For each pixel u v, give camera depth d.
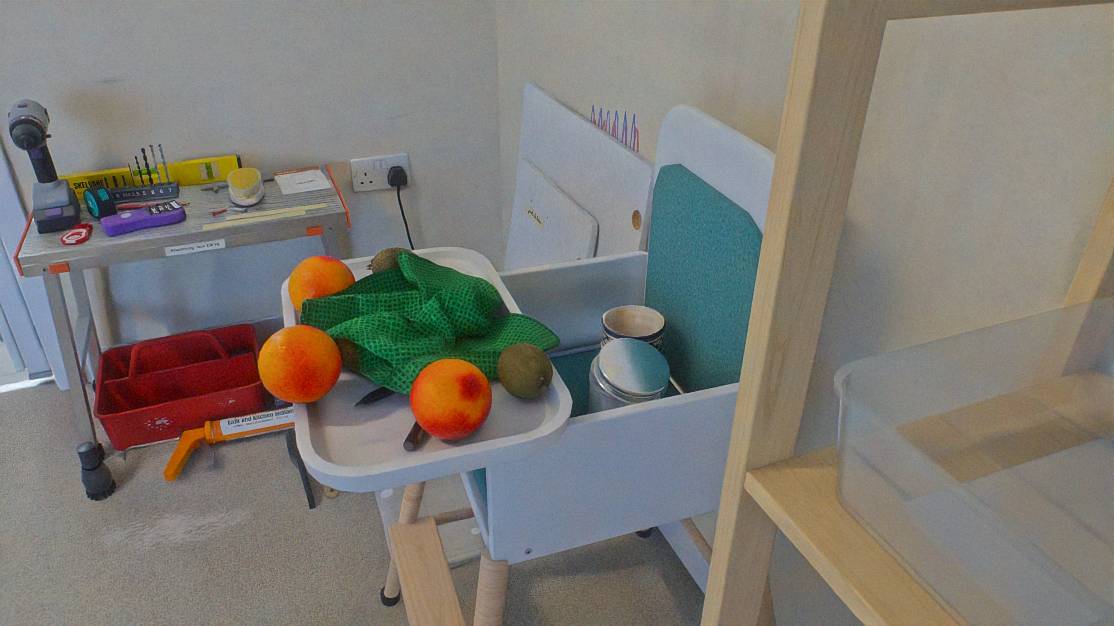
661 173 0.992
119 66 1.657
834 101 0.411
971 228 0.754
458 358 0.793
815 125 0.413
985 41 0.703
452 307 0.851
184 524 1.554
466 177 2.083
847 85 0.409
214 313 1.996
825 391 1.005
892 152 0.828
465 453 0.697
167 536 1.527
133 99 1.697
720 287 0.896
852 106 0.417
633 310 1.018
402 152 1.983
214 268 1.941
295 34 1.758
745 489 0.539
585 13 1.450
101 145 1.715
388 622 1.364
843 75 0.405
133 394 1.815
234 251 1.939
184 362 1.972
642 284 1.133
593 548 1.513
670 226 0.992
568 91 1.589
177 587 1.422
